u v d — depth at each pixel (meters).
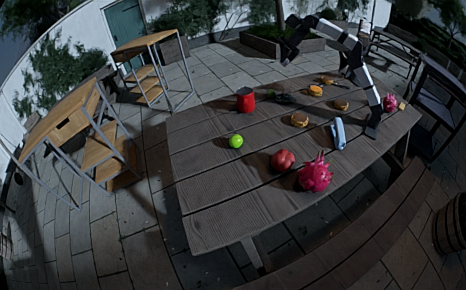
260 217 0.510
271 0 3.760
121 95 2.746
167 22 2.776
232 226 0.497
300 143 0.693
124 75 3.406
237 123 0.798
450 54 4.811
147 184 1.441
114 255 0.959
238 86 2.398
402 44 2.411
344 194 1.240
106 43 2.598
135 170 1.478
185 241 1.099
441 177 1.079
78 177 1.424
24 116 1.714
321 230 1.081
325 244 0.652
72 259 0.806
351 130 0.718
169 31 1.626
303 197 0.540
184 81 2.687
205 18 3.420
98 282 0.740
